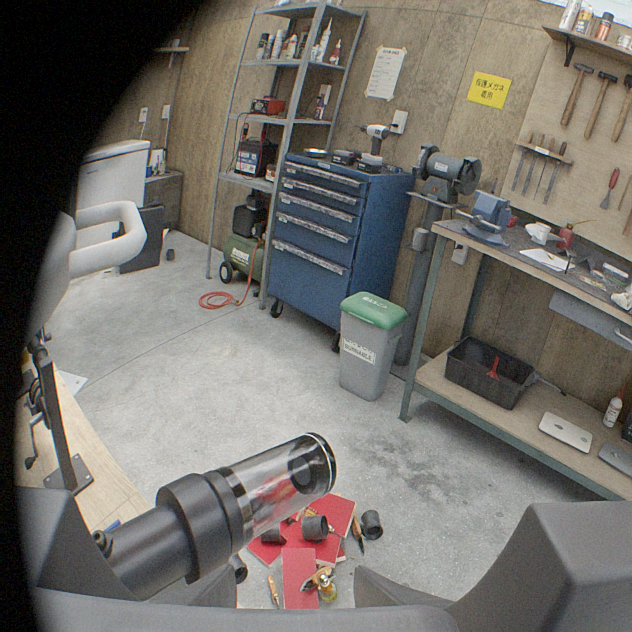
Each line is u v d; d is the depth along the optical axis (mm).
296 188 2045
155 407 1580
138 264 2341
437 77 2030
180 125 2625
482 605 62
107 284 2092
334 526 1484
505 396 2113
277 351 2241
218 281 2608
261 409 1865
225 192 2755
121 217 110
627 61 1661
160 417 1556
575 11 1589
